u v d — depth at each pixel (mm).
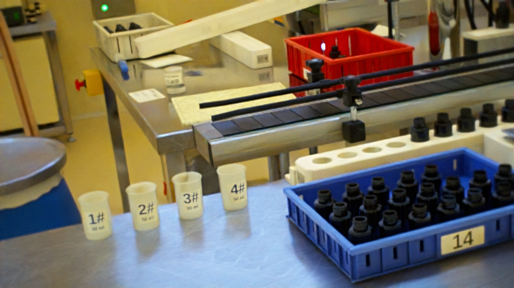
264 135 1315
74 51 4551
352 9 2284
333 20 2274
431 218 925
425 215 924
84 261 1016
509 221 948
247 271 947
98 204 1059
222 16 2207
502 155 1128
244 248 1008
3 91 3957
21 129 4160
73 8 4480
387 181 1116
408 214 937
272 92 1406
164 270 970
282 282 913
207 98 1733
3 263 1033
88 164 3840
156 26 2472
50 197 1716
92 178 3641
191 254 1006
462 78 1518
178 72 1803
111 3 4427
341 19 2281
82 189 3514
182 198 1103
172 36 2174
